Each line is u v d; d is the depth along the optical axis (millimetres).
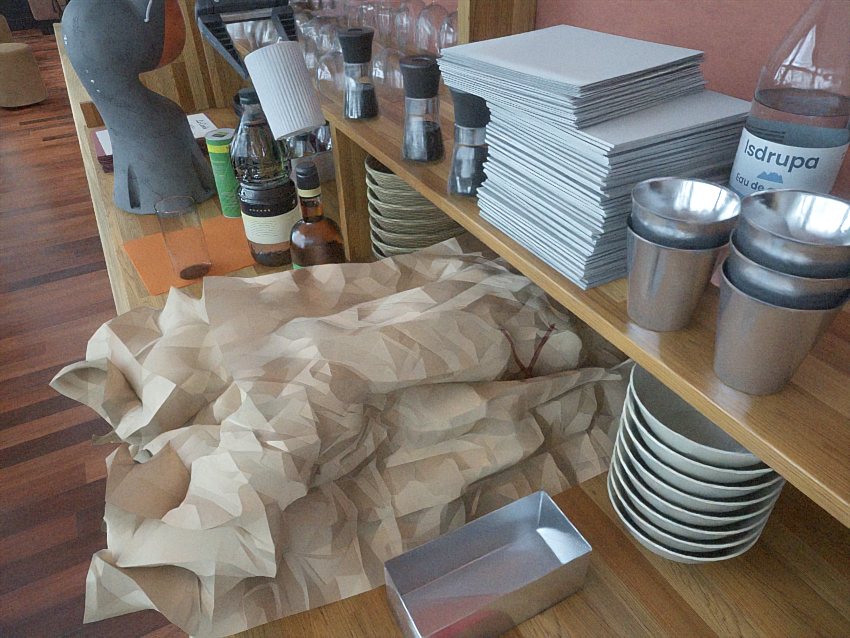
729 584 654
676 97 610
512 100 595
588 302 582
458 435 711
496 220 708
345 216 1152
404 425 684
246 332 647
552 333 770
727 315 455
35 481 2047
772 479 554
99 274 3110
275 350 635
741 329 446
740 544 635
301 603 623
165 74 1914
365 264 793
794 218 455
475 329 702
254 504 546
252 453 558
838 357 510
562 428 773
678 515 592
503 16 1025
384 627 624
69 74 2500
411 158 854
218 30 798
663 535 606
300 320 669
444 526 694
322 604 633
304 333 647
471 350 690
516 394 696
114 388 695
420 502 684
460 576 665
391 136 956
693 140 568
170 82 1932
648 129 544
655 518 609
